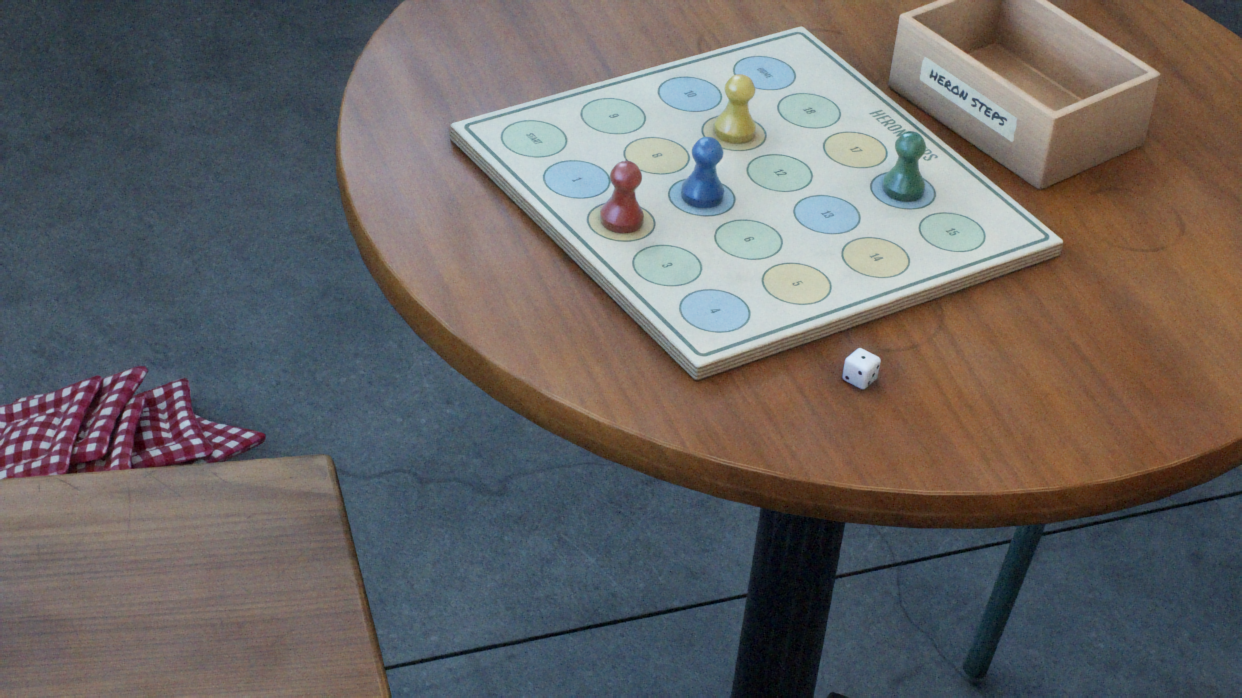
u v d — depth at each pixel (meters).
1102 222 1.790
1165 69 1.941
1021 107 1.797
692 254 1.703
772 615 2.037
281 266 2.918
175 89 3.154
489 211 1.740
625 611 2.566
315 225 2.978
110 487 1.944
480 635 2.525
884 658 2.547
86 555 1.889
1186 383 1.668
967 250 1.732
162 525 1.919
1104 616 2.616
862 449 1.595
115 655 1.819
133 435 2.592
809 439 1.597
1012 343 1.683
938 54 1.840
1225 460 1.636
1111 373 1.669
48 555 1.886
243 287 2.885
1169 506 2.748
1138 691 2.542
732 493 1.589
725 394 1.622
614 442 1.599
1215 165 1.854
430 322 1.661
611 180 1.700
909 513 1.579
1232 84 1.935
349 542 1.925
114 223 2.950
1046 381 1.658
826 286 1.690
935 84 1.851
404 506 2.649
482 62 1.869
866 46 1.928
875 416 1.619
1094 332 1.699
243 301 2.867
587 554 2.620
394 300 1.693
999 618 2.477
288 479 1.968
